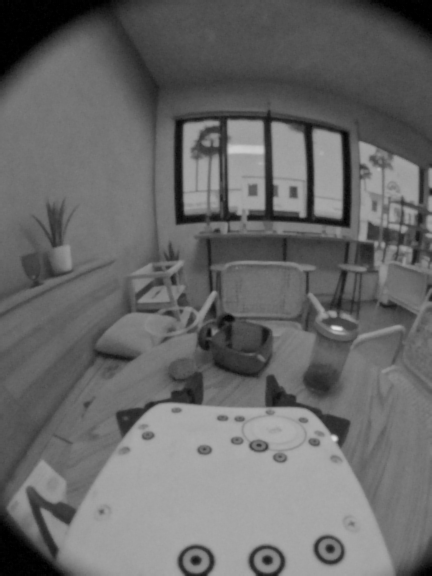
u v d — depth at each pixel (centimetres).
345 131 156.3
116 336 76.8
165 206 187.4
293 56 81.5
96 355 76.7
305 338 44.0
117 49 40.4
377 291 236.2
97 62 35.3
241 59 91.1
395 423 18.7
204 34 55.9
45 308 46.4
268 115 152.9
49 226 54.2
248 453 5.3
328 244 214.3
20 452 20.1
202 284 227.5
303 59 83.3
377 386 26.7
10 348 28.8
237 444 5.8
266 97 136.7
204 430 6.7
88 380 61.3
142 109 107.3
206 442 5.8
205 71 106.5
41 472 19.7
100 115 63.0
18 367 30.7
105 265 88.6
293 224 203.7
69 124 44.5
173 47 65.5
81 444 15.6
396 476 11.4
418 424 16.9
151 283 162.4
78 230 75.7
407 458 13.0
